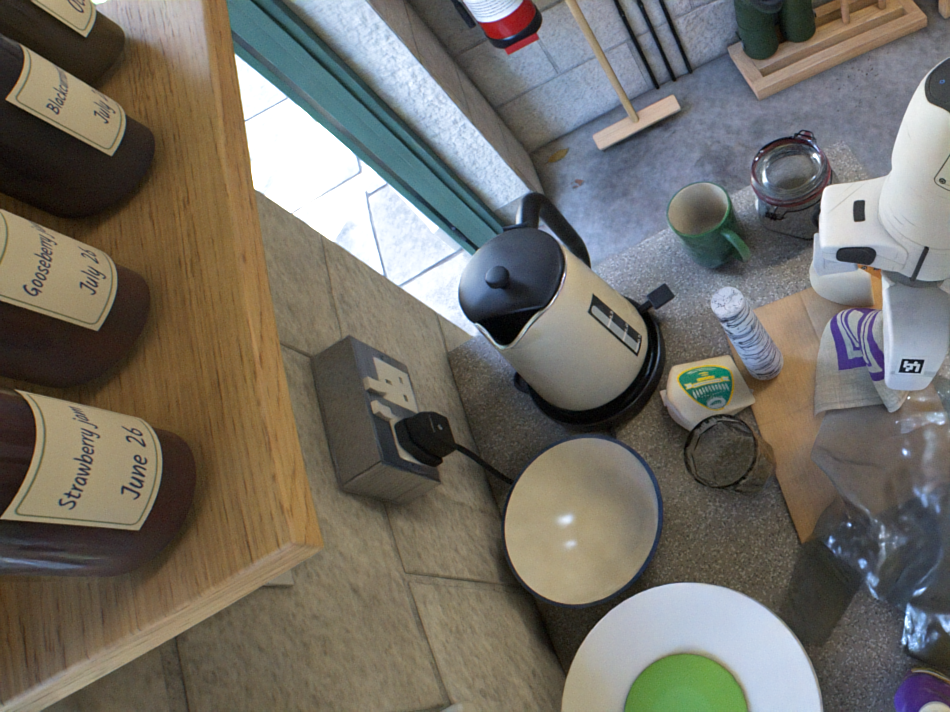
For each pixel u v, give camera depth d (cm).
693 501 79.2
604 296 72.5
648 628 62.9
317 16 113.8
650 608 63.5
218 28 37.1
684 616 63.3
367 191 205.1
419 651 51.9
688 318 86.7
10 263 23.4
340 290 66.9
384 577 52.6
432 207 170.3
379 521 55.7
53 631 24.2
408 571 56.3
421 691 49.5
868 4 223.1
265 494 26.1
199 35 35.8
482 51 168.1
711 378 81.1
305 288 60.6
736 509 78.8
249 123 217.6
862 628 74.5
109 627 24.2
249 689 35.3
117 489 22.4
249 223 32.1
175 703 31.3
